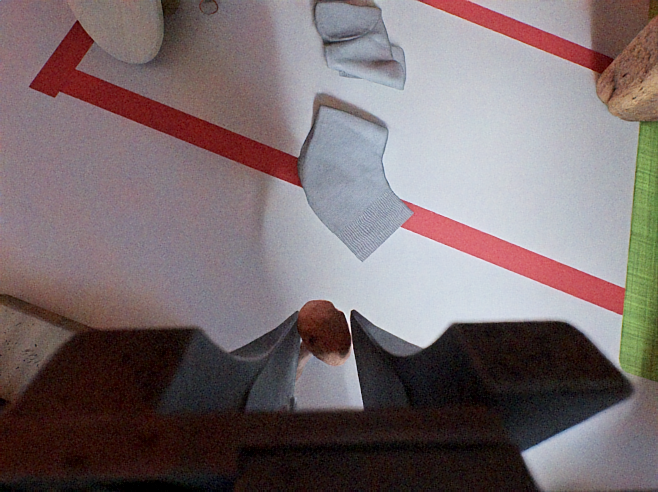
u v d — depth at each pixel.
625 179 0.269
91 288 0.215
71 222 0.222
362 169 0.245
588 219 0.258
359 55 0.259
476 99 0.272
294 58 0.264
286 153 0.247
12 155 0.228
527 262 0.246
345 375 0.218
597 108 0.281
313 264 0.231
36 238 0.218
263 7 0.272
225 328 0.217
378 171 0.247
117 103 0.243
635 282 0.248
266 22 0.269
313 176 0.240
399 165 0.253
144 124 0.241
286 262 0.230
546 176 0.263
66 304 0.212
